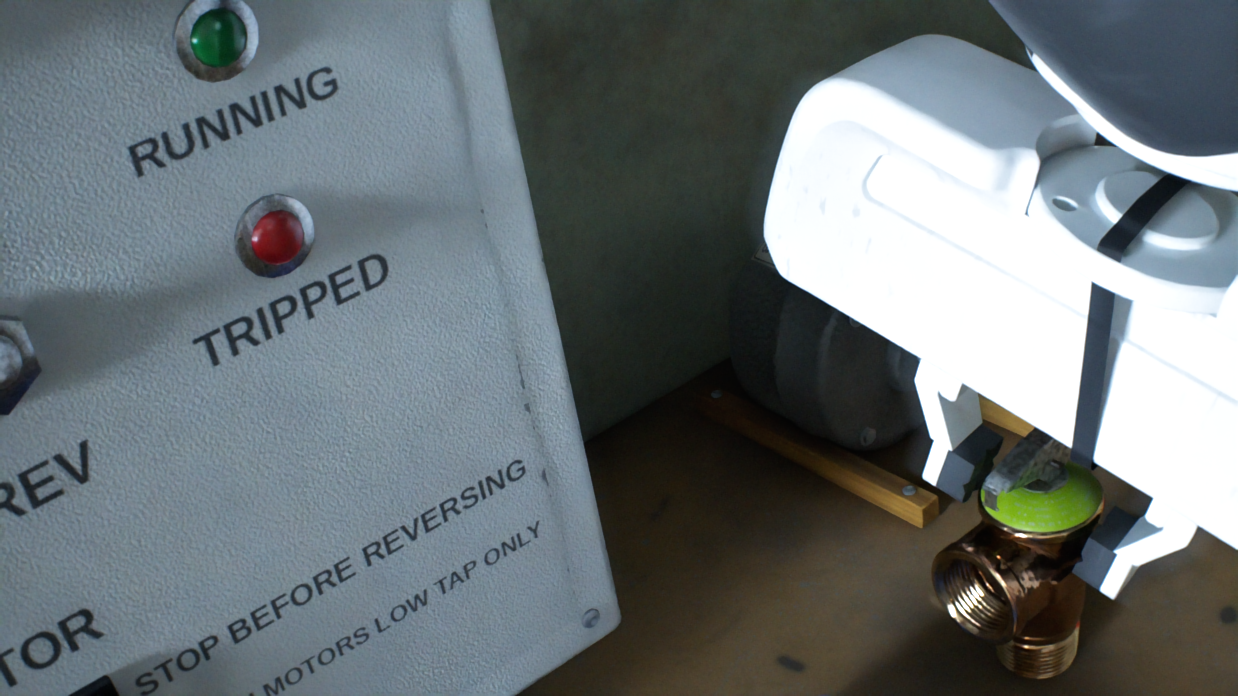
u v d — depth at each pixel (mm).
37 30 226
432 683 339
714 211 568
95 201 243
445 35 282
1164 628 411
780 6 555
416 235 294
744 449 534
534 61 485
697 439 545
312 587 305
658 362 575
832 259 365
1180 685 389
